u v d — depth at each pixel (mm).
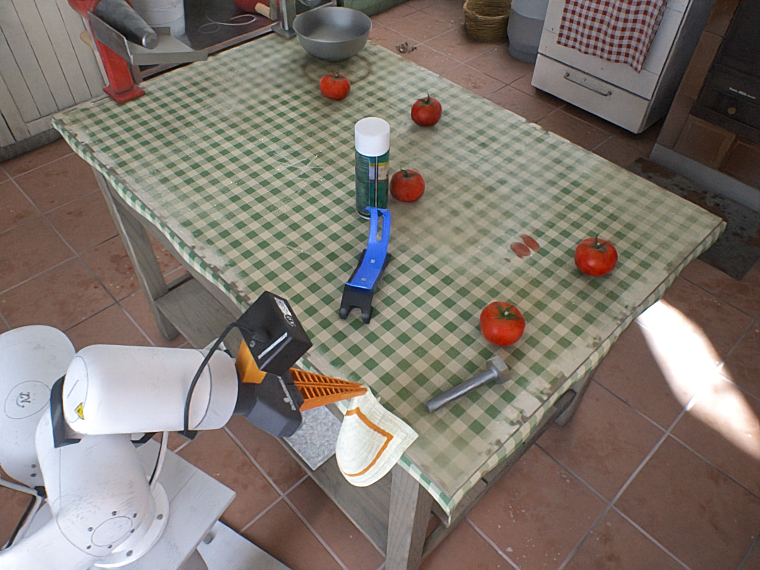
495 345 935
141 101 1404
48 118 2458
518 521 1502
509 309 918
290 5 1606
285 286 1012
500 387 882
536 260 1065
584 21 2456
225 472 1577
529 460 1614
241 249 1071
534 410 857
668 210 1164
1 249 2130
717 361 1847
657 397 1755
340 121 1360
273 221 1124
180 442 1633
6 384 600
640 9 2282
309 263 1050
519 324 906
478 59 3152
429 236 1103
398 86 1470
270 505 1519
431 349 927
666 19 2279
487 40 3290
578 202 1177
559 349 931
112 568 774
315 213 1141
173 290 1745
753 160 2244
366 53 1584
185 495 842
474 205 1165
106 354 485
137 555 777
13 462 570
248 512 1506
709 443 1657
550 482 1573
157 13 2688
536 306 991
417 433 829
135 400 486
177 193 1175
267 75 1496
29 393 591
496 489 1557
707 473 1597
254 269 1038
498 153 1285
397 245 1085
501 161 1265
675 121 2391
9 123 2362
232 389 550
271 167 1238
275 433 589
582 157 1280
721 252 2177
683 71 2587
